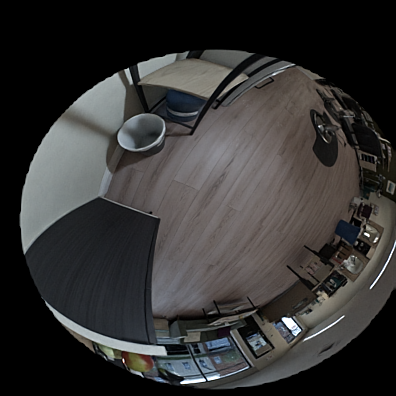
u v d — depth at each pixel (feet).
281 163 2.970
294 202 3.859
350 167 4.895
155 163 2.106
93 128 0.497
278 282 7.429
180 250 3.280
